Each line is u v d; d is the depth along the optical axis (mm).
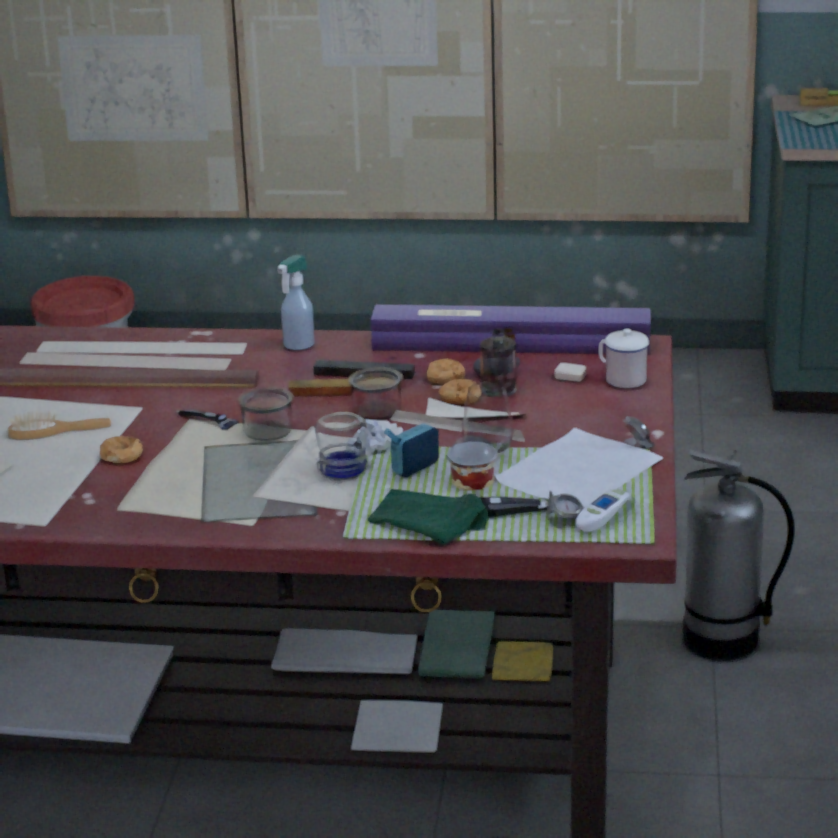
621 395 3998
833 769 4116
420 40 5779
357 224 6123
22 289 6363
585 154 5876
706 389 5879
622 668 4504
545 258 6098
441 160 5939
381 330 4230
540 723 3940
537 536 3462
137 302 6334
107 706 4012
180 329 4399
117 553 3513
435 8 5730
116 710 3998
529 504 3531
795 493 5254
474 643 4188
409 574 3458
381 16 5761
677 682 4442
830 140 5339
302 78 5876
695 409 5754
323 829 3994
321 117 5924
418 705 4005
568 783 4108
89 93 5976
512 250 6099
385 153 5950
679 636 4620
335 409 3984
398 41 5788
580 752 3669
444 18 5743
